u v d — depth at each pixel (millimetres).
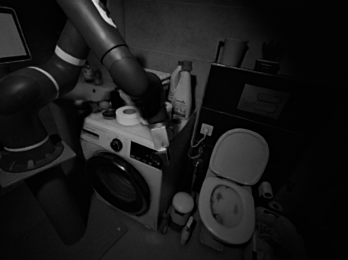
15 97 466
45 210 784
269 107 884
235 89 924
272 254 971
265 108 895
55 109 1335
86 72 1367
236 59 852
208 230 842
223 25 892
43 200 736
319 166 1043
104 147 860
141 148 759
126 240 1076
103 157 831
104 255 992
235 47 817
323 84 753
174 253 1046
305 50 804
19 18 1041
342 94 744
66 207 838
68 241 976
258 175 1032
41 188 695
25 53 554
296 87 801
